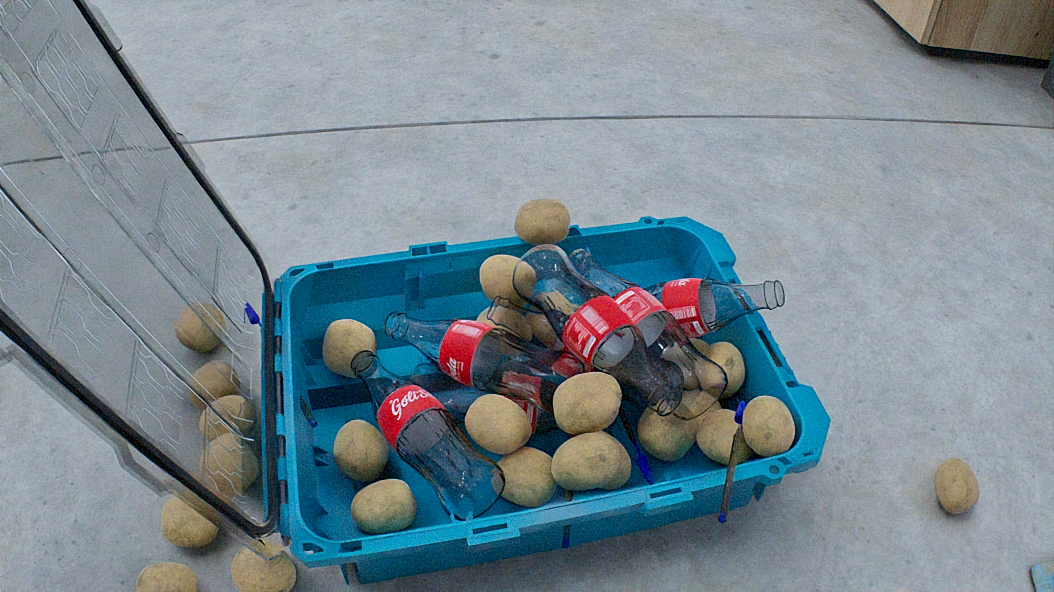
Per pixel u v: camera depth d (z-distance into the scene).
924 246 0.868
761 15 1.314
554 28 1.215
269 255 0.804
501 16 1.240
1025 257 0.867
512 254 0.690
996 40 1.230
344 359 0.640
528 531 0.499
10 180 0.339
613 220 0.868
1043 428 0.674
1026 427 0.675
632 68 1.129
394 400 0.580
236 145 0.949
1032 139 1.088
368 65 1.105
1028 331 0.772
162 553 0.553
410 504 0.540
